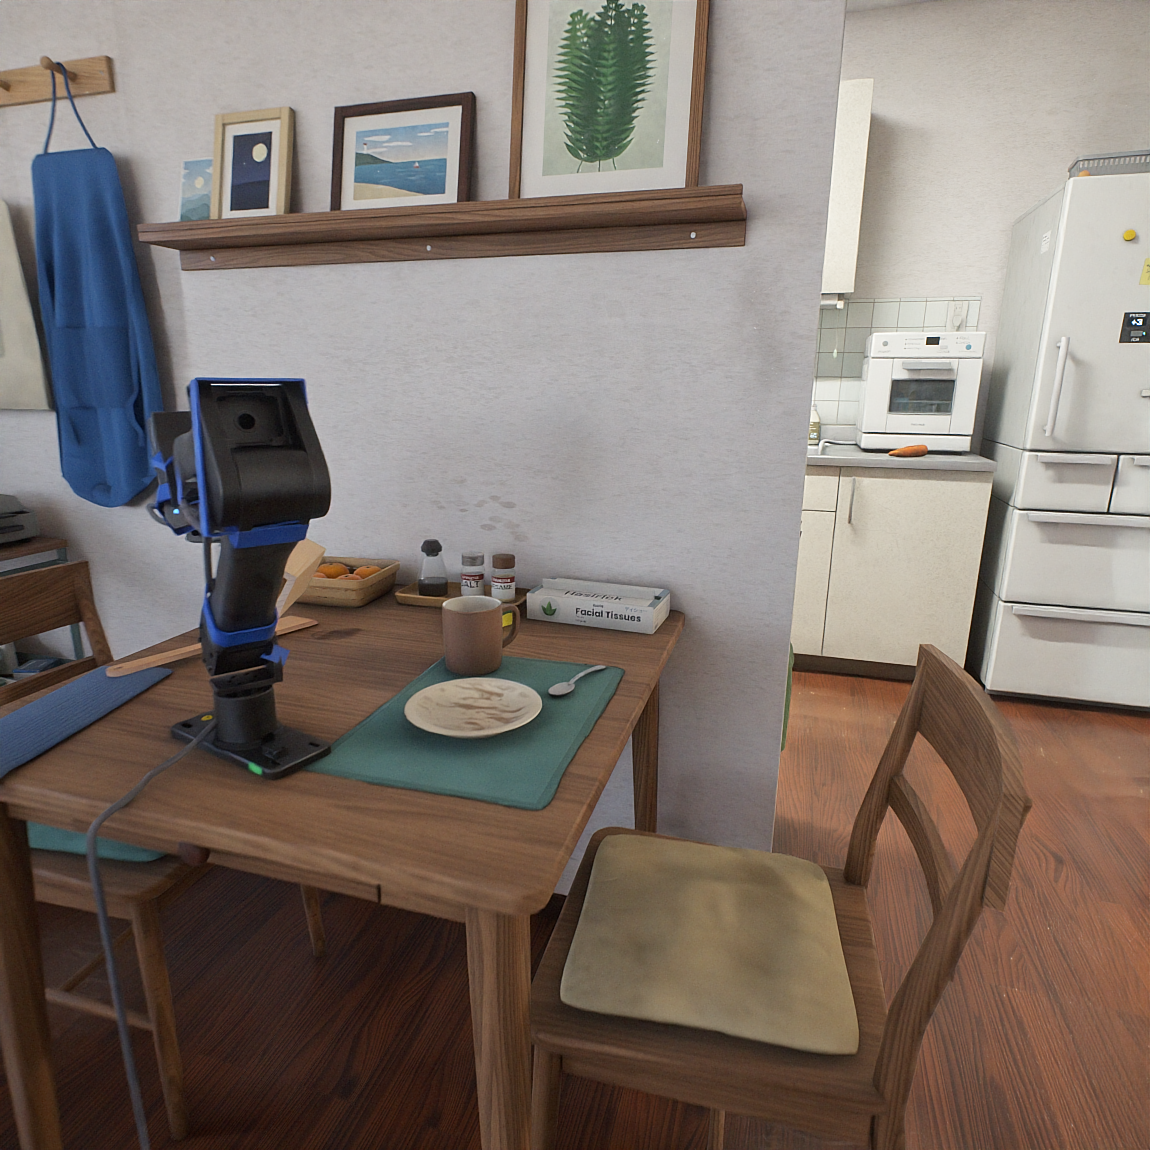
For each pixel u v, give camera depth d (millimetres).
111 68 1399
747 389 1209
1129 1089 1197
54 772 757
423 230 1237
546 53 1147
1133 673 2512
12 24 1442
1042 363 2375
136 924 1026
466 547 1428
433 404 1376
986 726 751
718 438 1241
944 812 1976
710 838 1426
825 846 1827
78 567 1356
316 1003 1353
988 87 2793
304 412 629
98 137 1446
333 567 1403
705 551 1294
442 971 1430
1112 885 1690
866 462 2635
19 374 1578
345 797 717
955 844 1838
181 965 1438
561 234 1224
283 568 687
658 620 1219
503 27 1184
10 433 1700
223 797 715
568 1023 800
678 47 1091
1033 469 2453
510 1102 690
